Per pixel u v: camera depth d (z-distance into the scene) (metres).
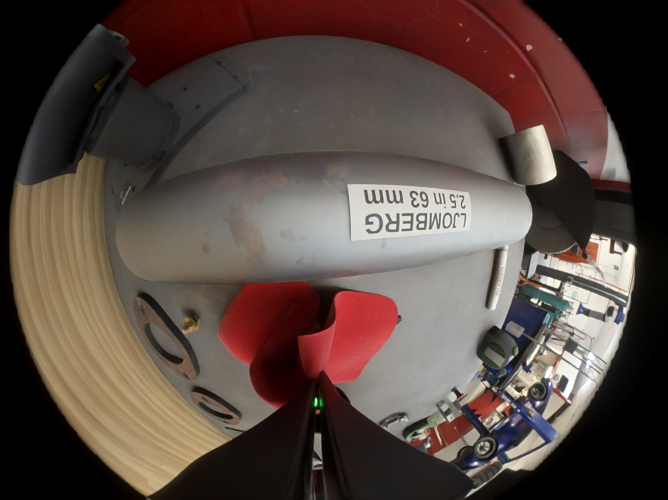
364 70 0.089
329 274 0.060
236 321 0.097
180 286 0.104
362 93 0.093
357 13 0.051
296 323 0.096
